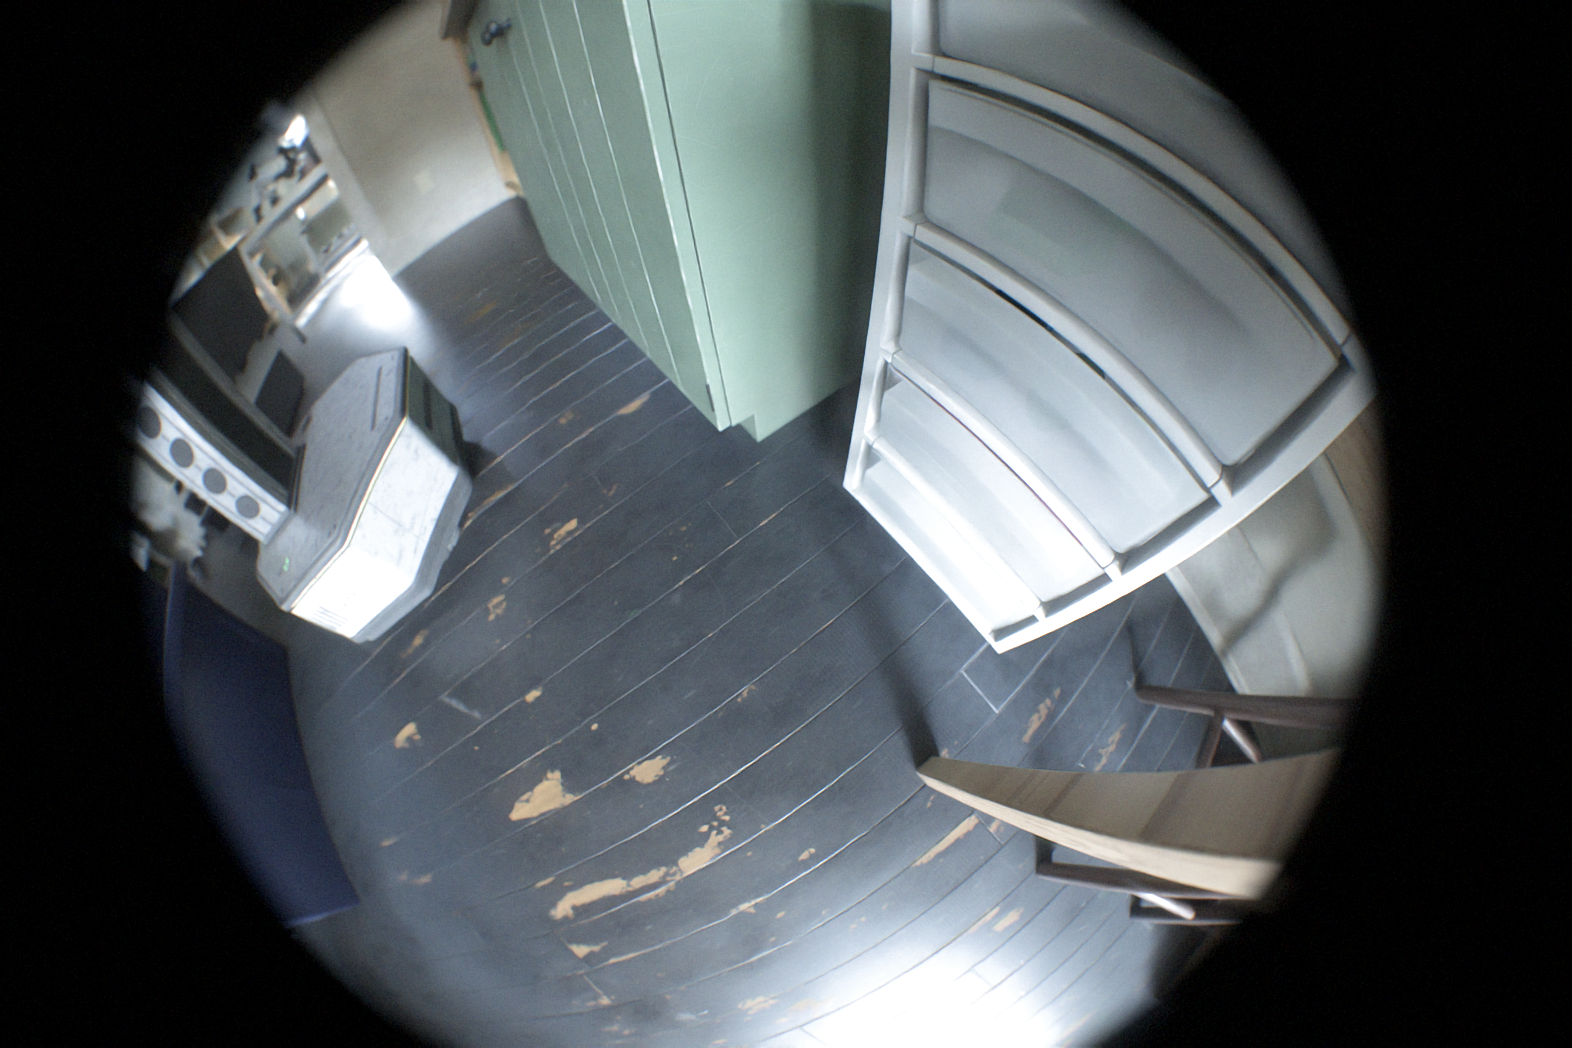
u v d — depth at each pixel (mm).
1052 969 254
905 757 472
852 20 186
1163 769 381
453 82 769
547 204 600
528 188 643
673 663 548
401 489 481
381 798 439
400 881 360
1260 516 310
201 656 235
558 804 464
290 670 540
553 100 286
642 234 374
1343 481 122
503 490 688
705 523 631
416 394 529
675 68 186
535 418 753
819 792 463
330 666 550
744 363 518
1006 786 245
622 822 454
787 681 529
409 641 574
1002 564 381
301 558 363
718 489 654
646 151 254
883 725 494
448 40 539
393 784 455
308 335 1407
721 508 640
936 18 96
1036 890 346
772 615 568
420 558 534
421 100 736
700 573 600
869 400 410
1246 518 339
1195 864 52
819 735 496
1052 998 214
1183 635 472
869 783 462
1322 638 191
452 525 611
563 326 873
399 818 425
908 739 482
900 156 191
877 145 344
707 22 156
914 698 504
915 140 178
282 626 592
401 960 251
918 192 218
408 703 525
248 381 662
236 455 270
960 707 492
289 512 394
